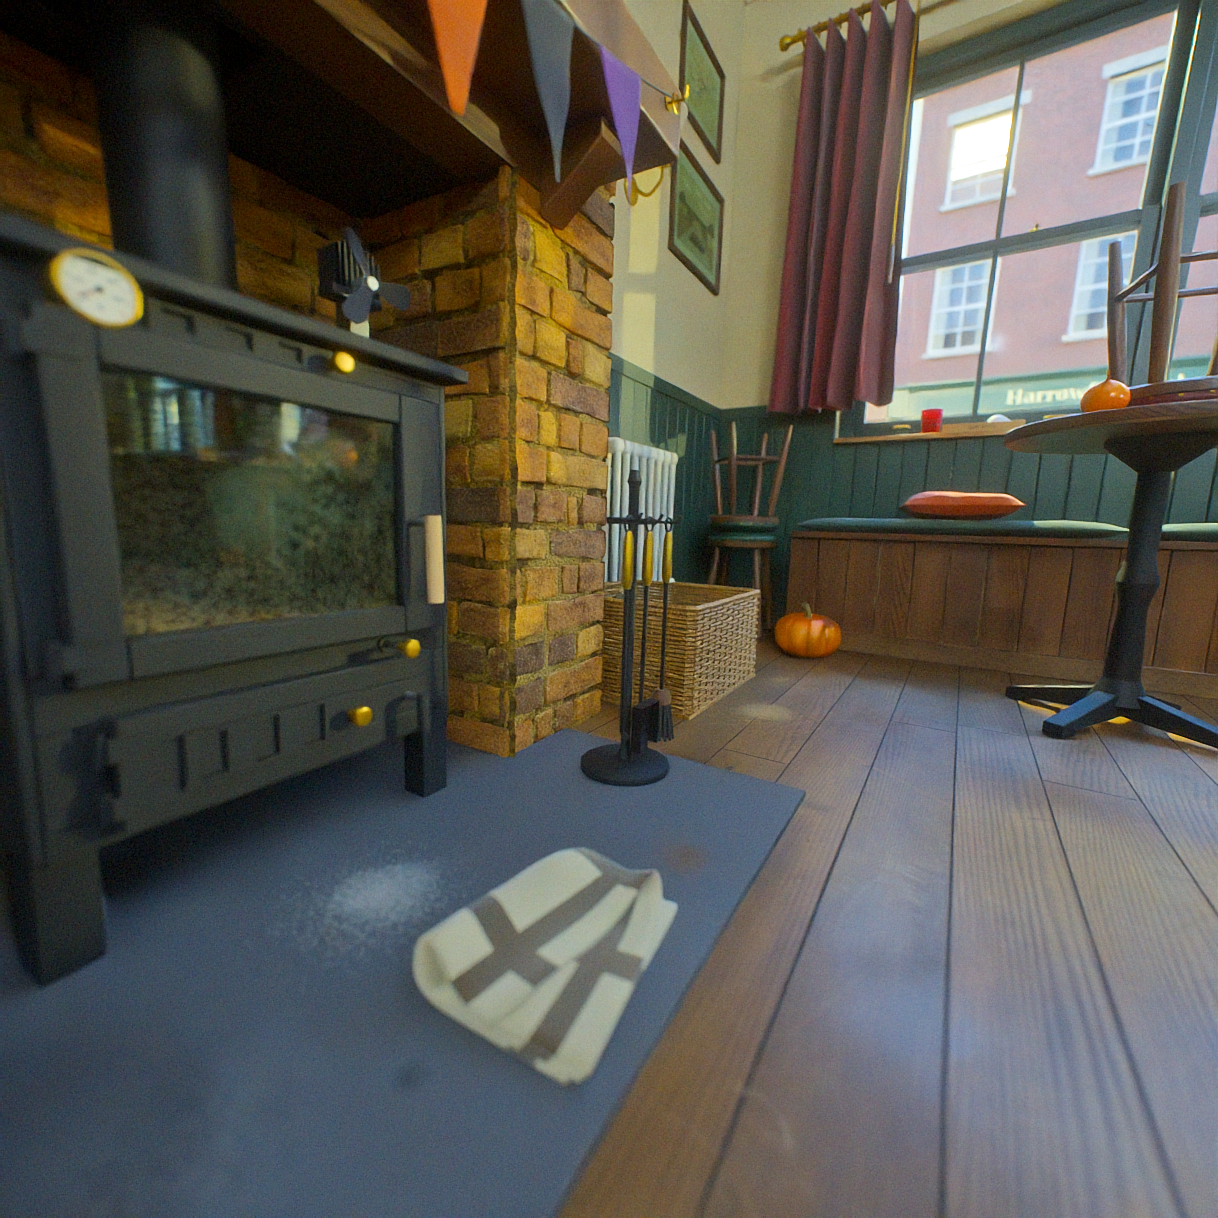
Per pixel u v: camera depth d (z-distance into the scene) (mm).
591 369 1226
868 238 2380
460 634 1151
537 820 879
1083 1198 422
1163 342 1254
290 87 813
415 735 931
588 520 1279
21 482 506
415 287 1100
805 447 2654
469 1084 471
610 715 1405
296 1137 431
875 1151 444
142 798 578
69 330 501
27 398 504
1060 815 979
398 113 853
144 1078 474
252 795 936
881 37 2230
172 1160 416
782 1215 402
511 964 561
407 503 811
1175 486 2034
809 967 621
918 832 905
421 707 822
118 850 781
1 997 550
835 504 2612
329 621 730
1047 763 1199
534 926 607
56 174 794
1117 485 2111
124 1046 501
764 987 592
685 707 1389
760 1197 412
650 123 974
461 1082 473
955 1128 464
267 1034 512
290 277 1052
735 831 865
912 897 745
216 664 625
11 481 501
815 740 1281
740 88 2645
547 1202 394
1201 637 1728
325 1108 451
